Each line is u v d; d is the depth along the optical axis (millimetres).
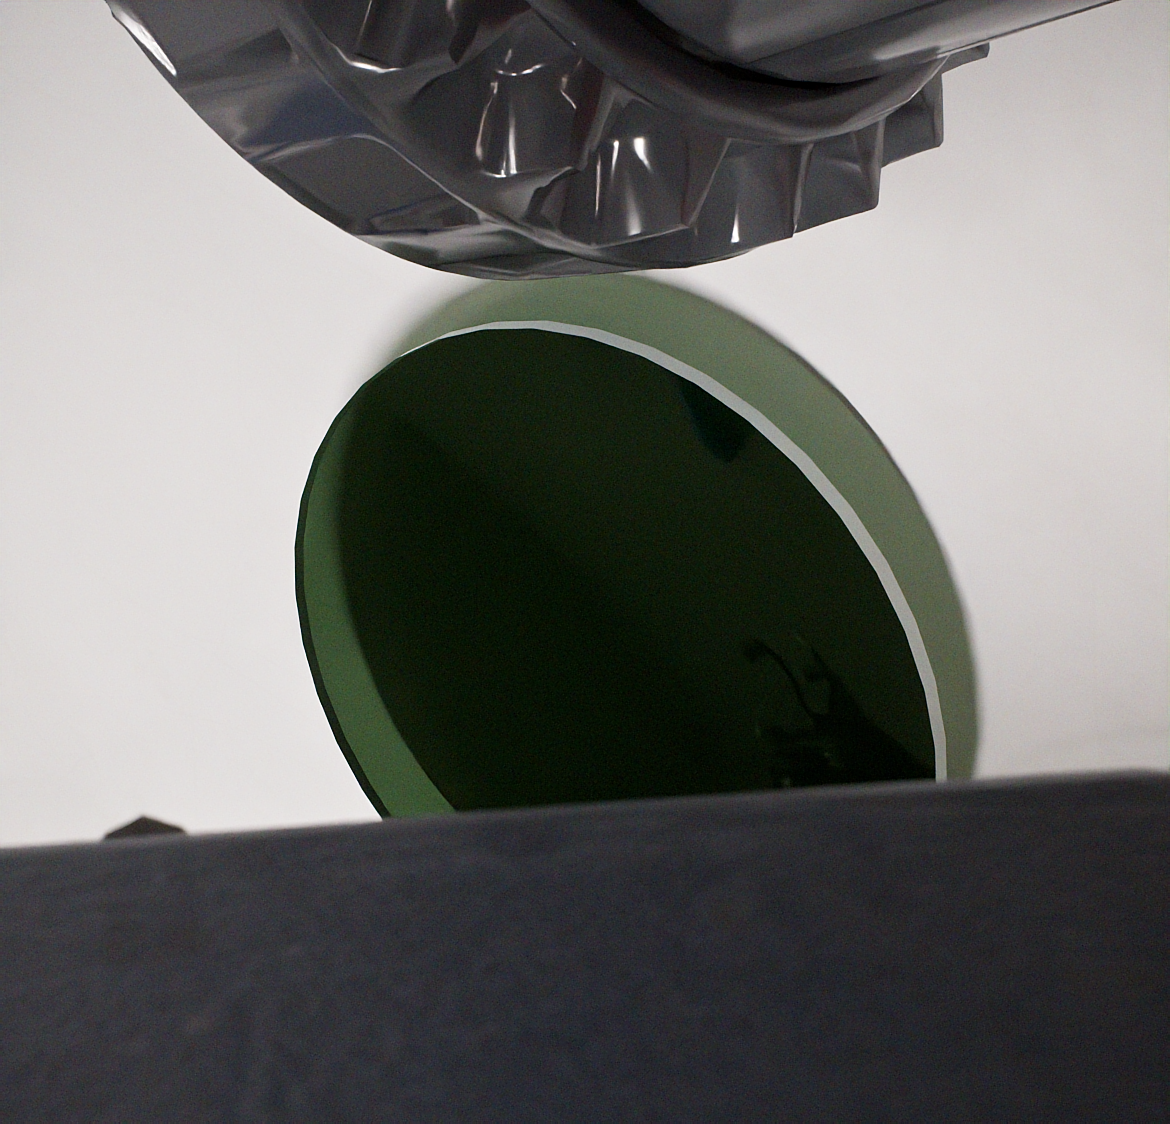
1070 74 181
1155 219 182
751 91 138
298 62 129
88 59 233
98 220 241
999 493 199
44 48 235
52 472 261
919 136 156
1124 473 192
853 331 200
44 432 259
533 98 132
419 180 138
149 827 54
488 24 126
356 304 228
